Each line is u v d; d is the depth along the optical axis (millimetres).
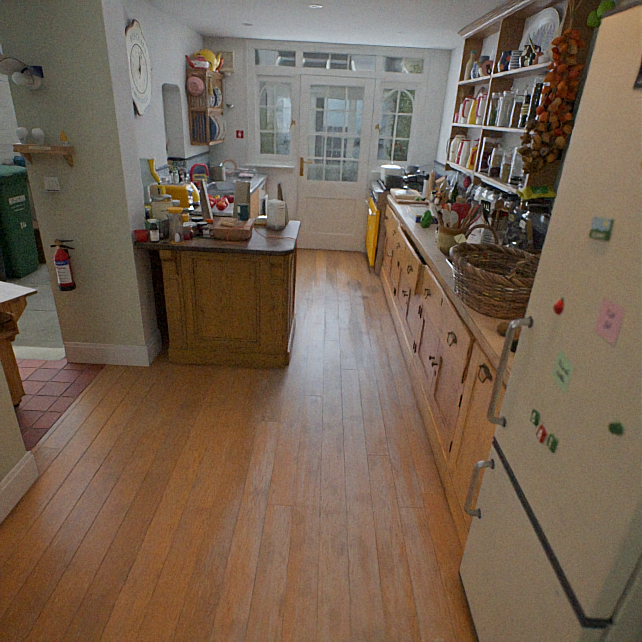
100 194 2660
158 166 3880
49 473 2192
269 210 3191
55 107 2471
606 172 970
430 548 1916
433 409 2548
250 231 2938
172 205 3060
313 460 2363
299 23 3957
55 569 1748
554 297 1157
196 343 3135
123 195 2660
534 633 1168
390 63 10406
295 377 3087
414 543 1935
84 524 1939
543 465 1168
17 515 1964
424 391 2779
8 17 2302
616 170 936
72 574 1733
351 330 3796
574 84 2269
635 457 838
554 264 1166
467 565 1679
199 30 4625
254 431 2551
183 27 4333
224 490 2149
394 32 4140
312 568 1806
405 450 2469
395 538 1953
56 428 2491
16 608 1608
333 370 3195
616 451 891
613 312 921
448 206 2901
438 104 5217
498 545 1417
